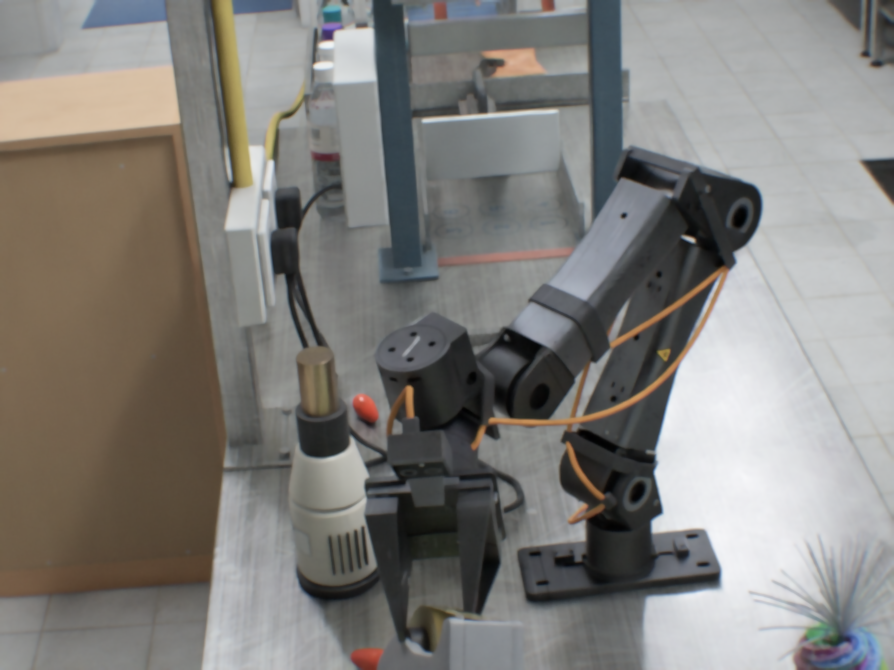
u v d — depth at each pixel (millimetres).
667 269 1358
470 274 2059
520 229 2176
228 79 1509
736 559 1475
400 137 1985
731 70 5125
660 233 1295
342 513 1418
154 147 2397
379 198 1949
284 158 2474
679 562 1460
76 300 2513
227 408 1678
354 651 1366
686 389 1762
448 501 1158
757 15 5663
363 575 1460
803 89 4929
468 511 1132
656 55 5304
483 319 1943
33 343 2545
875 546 1476
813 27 5507
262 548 1540
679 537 1495
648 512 1407
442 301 1994
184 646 2650
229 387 1666
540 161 2253
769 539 1499
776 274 3768
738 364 1804
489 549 1160
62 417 2616
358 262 2113
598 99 1975
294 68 5414
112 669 2604
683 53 5308
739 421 1694
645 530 1427
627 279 1287
